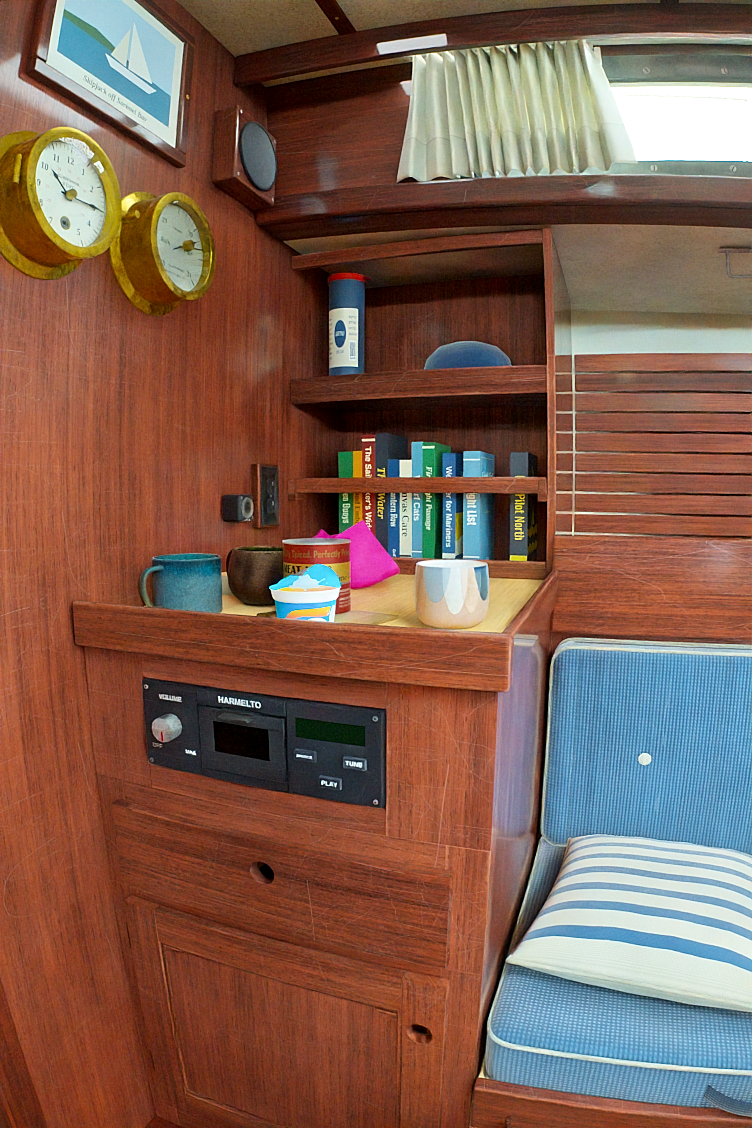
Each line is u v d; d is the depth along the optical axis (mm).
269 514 1297
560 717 1141
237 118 1052
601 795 1124
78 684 848
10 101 660
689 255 1272
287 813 768
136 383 943
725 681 1040
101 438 881
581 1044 675
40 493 780
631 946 741
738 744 1036
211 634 757
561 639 1213
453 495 1362
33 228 667
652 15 900
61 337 795
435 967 721
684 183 1011
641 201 1037
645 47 1023
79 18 726
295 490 1405
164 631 781
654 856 911
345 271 1548
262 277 1270
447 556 1377
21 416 744
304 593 771
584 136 1030
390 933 715
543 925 815
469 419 1566
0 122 653
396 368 1615
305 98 1207
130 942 887
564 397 1429
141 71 862
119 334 900
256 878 775
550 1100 659
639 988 721
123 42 815
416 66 1052
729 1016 683
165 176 960
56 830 797
